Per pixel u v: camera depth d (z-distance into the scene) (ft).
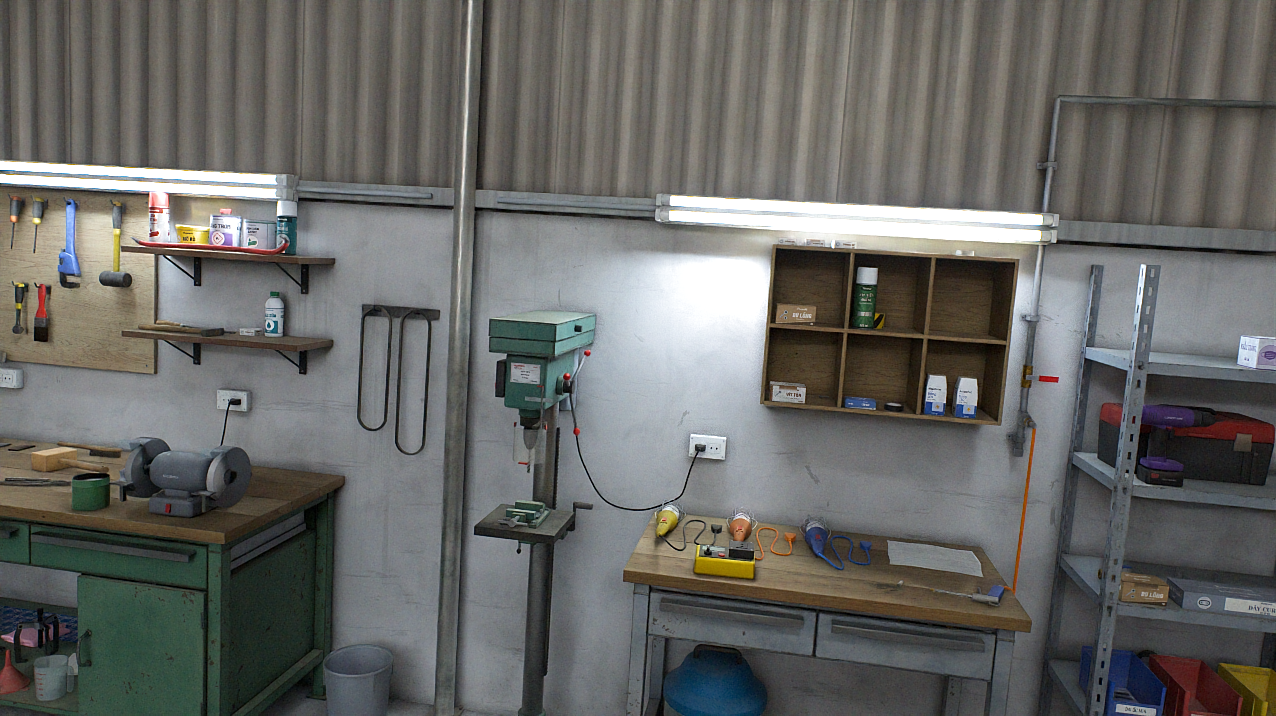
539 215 9.778
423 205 10.007
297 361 10.466
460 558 10.352
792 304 8.851
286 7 10.131
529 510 8.801
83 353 10.887
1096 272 8.841
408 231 10.063
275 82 10.175
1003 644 7.522
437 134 9.959
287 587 9.873
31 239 10.855
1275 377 7.405
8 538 8.651
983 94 8.938
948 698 9.302
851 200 9.265
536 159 9.805
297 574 10.064
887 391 9.292
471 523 10.284
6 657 9.219
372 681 9.571
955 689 9.280
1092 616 9.176
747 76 9.312
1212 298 8.680
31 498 8.898
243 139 10.311
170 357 10.756
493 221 9.876
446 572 10.060
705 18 9.264
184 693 8.558
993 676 7.564
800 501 9.588
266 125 10.253
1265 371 7.413
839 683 9.713
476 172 9.942
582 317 9.047
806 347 9.394
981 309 9.047
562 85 9.596
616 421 9.858
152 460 8.835
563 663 10.258
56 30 10.675
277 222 9.824
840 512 9.524
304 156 10.203
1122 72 8.626
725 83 9.337
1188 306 8.725
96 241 10.701
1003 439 9.156
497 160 9.838
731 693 8.644
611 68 9.564
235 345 9.706
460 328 9.753
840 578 8.075
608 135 9.642
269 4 10.093
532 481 10.102
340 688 9.500
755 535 9.209
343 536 10.589
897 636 7.555
